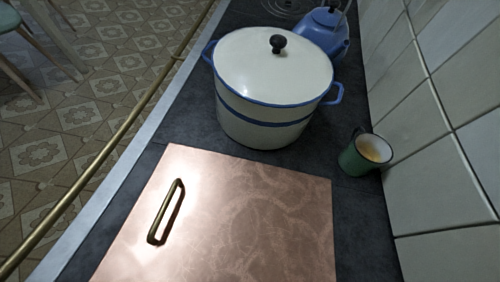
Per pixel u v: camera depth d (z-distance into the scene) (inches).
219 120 18.66
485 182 10.99
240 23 29.38
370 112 22.26
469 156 11.90
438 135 13.87
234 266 12.41
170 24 83.94
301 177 16.10
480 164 11.35
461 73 13.64
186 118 19.26
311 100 13.82
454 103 13.45
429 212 13.27
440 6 17.19
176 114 19.37
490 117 11.52
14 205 43.87
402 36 20.65
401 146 16.65
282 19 31.37
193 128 18.74
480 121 11.87
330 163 18.49
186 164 15.52
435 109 14.61
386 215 16.53
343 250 14.73
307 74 14.45
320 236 13.92
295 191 15.40
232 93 13.92
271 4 33.49
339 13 23.30
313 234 13.92
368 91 23.99
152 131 18.01
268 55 14.78
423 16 18.66
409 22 20.44
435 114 14.50
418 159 14.85
